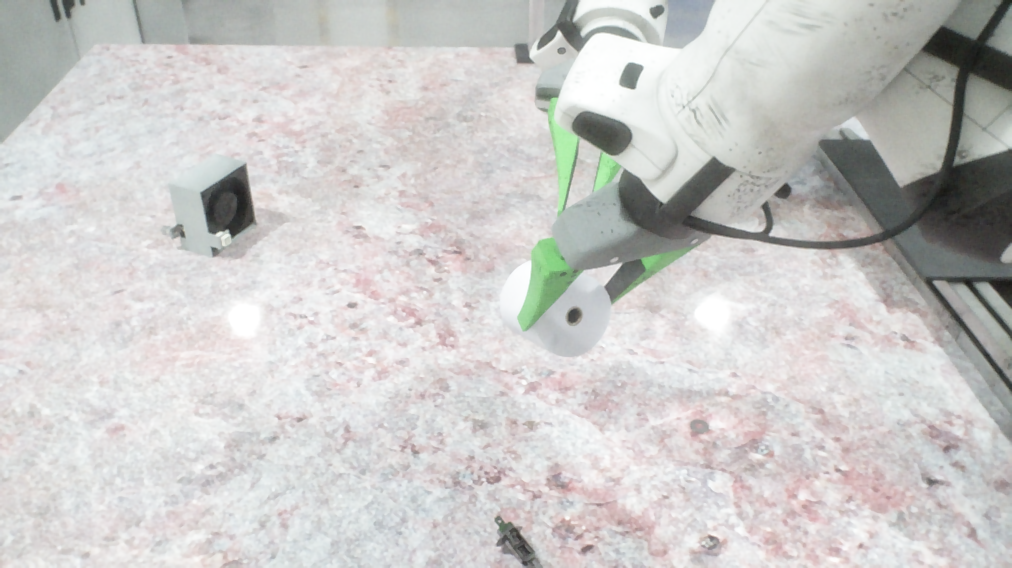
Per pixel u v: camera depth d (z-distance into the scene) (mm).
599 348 787
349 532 613
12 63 2100
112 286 844
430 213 973
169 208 966
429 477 656
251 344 778
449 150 1101
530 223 961
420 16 3873
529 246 923
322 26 3731
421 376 749
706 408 726
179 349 770
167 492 638
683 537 617
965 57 380
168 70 1289
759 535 621
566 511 633
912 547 616
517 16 3909
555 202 1001
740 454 685
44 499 629
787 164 428
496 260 899
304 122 1156
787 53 370
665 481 660
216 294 838
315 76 1286
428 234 937
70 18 2422
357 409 714
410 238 929
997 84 378
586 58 466
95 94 1211
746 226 969
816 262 913
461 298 844
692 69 423
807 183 1055
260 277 863
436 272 879
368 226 947
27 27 2175
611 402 729
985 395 749
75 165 1042
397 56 1360
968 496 656
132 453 668
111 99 1199
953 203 396
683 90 426
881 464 680
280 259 890
